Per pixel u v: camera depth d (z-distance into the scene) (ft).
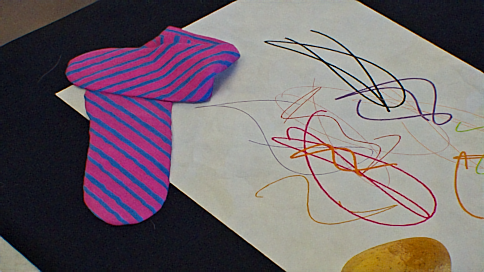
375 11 4.218
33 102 3.910
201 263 3.389
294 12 4.225
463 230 3.455
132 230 3.488
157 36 4.147
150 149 3.718
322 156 3.692
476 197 3.549
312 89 3.922
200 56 3.956
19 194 3.605
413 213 3.508
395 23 4.165
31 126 3.826
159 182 3.617
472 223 3.474
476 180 3.600
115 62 4.023
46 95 3.934
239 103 3.880
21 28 8.575
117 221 3.505
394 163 3.662
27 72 4.022
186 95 3.877
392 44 4.081
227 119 3.825
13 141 3.776
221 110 3.857
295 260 3.387
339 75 3.970
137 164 3.672
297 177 3.628
